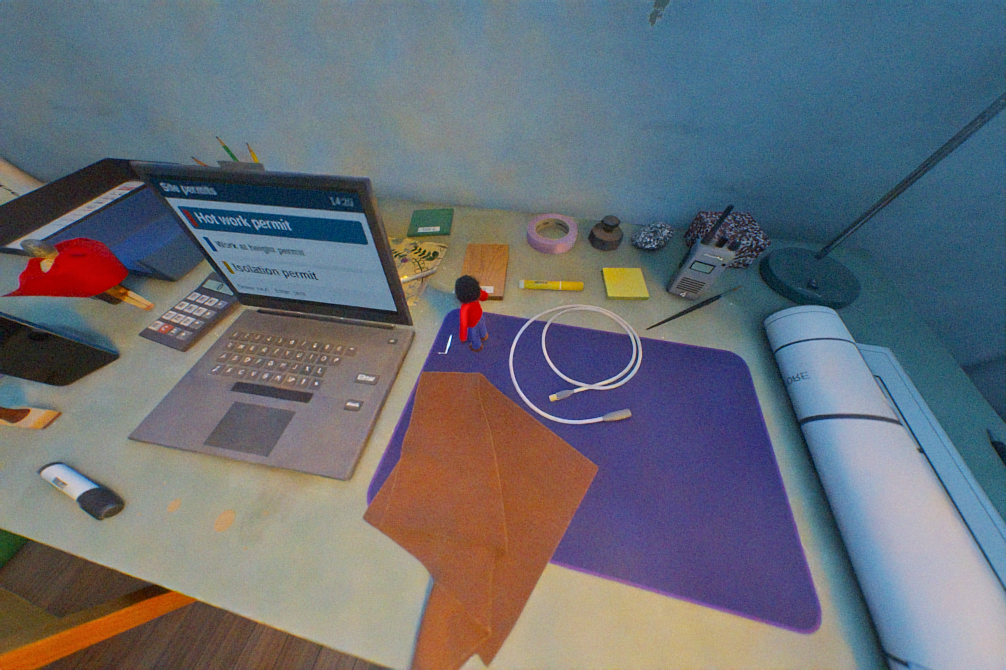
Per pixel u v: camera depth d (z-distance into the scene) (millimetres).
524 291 497
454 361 413
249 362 404
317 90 547
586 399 376
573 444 343
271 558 287
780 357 380
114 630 285
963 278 595
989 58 349
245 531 301
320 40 478
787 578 268
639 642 248
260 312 457
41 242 374
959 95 380
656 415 361
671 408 366
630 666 240
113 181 730
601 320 456
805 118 433
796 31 363
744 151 485
